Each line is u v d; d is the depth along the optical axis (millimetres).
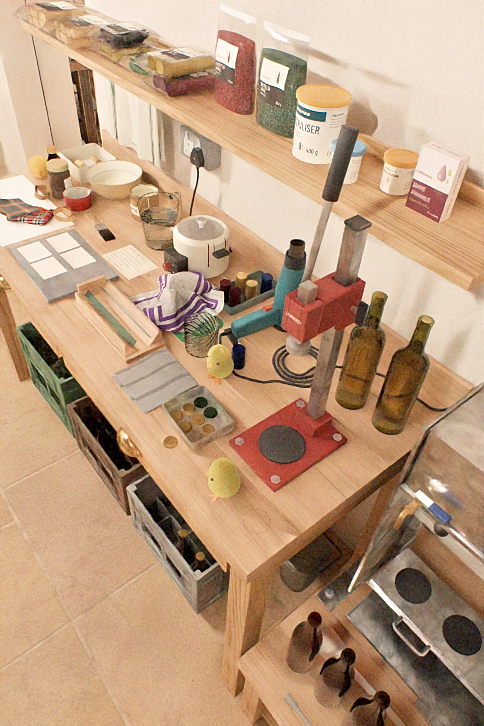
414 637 1303
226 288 1440
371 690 1200
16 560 1852
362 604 1354
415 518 1294
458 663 1173
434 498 972
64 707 1551
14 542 1898
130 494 1757
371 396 1253
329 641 1280
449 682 1237
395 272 1240
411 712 1192
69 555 1873
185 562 1597
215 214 1674
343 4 1064
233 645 1325
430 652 1281
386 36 1018
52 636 1688
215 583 1697
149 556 1884
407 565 1327
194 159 1573
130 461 2017
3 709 1541
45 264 1542
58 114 3015
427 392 1271
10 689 1577
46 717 1532
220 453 1118
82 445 2108
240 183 1562
